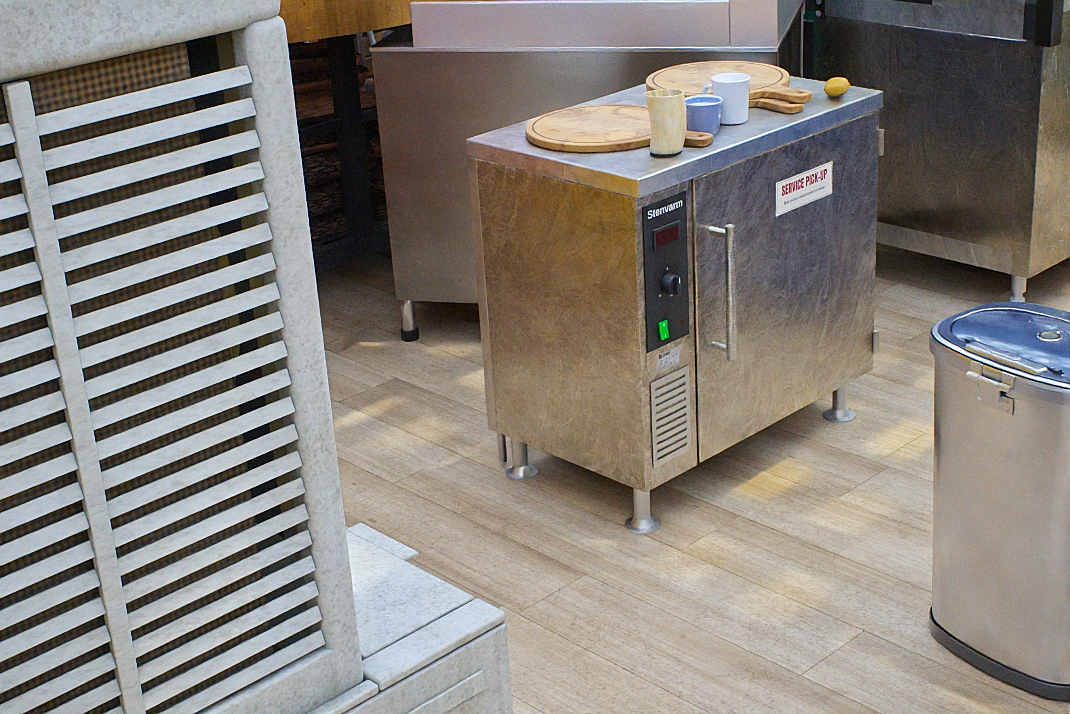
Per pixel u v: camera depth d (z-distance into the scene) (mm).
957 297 4707
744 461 3842
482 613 2079
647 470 3458
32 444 1577
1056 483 2745
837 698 2961
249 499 1787
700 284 3420
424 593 2134
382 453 3997
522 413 3698
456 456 3958
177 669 1788
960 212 4559
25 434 1586
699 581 3361
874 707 2929
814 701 2957
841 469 3775
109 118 1545
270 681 1862
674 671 3070
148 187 1613
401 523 3665
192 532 1738
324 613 1896
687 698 2989
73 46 1494
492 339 3692
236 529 1797
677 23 4067
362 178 4908
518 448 3812
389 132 4396
